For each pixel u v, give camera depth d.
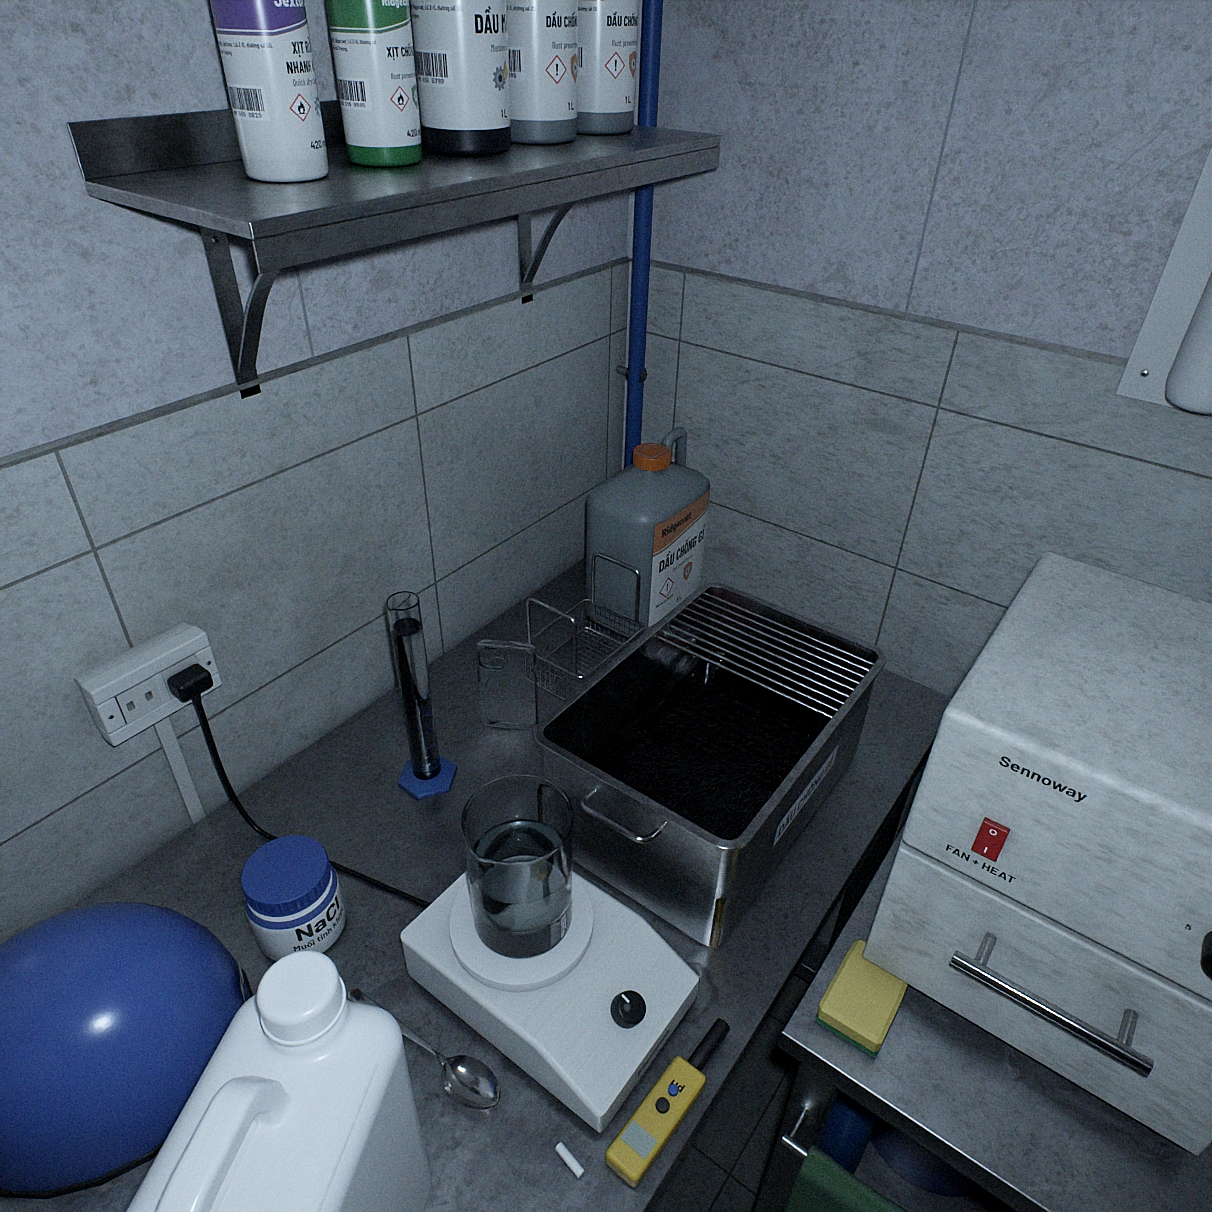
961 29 0.913
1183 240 0.872
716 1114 1.574
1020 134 0.924
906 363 1.109
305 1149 0.491
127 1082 0.676
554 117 0.869
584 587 1.408
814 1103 0.870
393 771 1.068
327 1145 0.495
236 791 1.039
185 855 0.959
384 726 1.133
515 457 1.239
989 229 0.984
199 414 0.823
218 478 0.864
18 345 0.681
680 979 0.803
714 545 1.445
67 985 0.678
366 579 1.086
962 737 0.655
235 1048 0.537
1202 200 0.849
